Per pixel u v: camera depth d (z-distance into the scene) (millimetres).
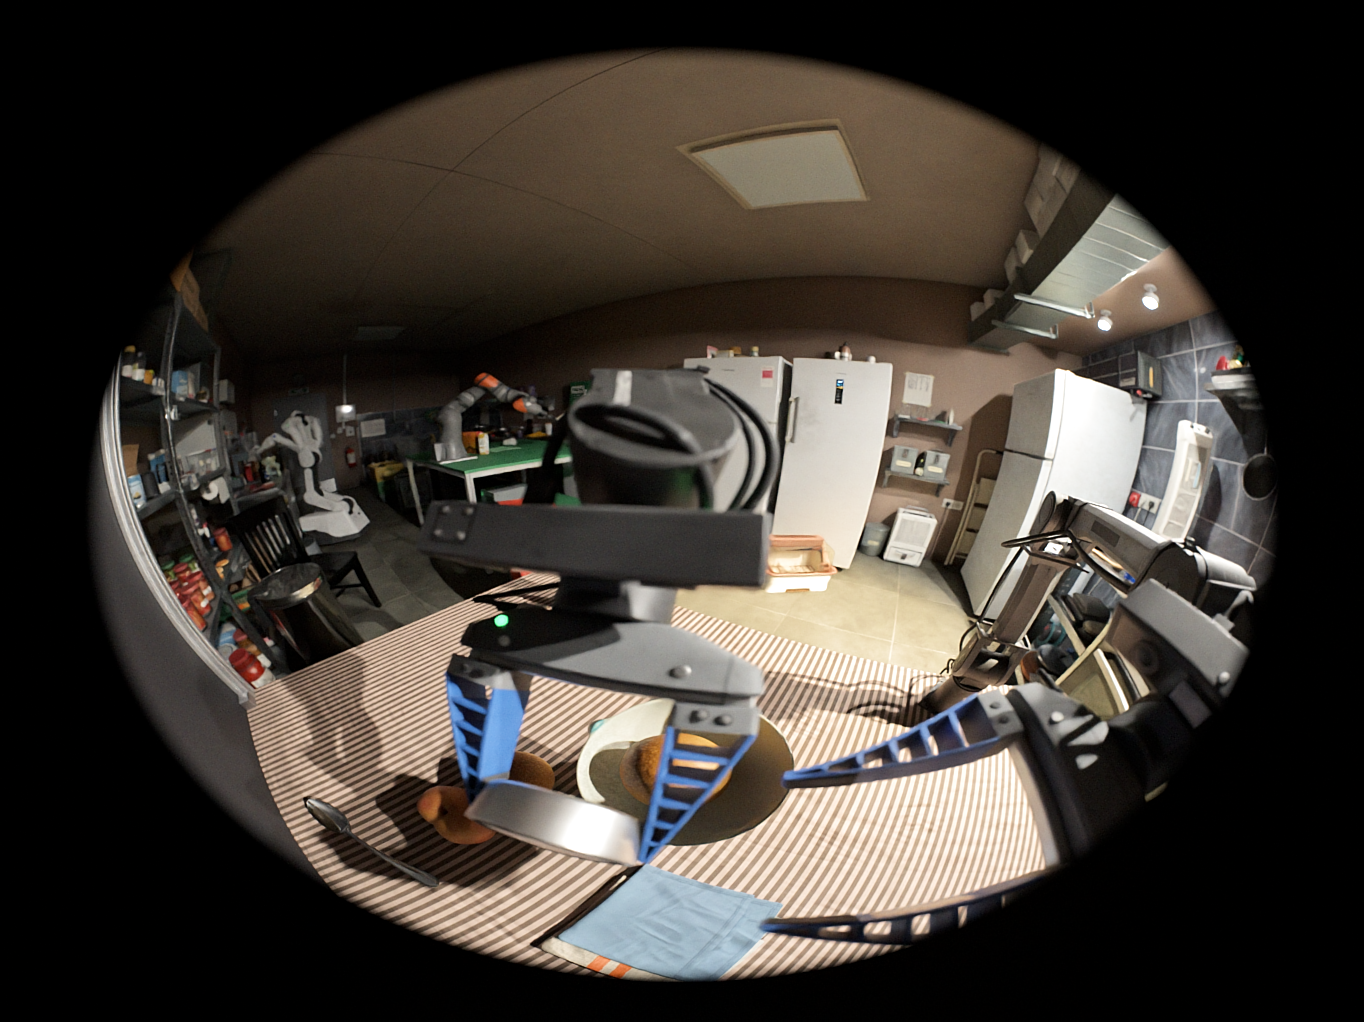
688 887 119
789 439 2047
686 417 114
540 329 3764
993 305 1144
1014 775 180
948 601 1773
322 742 194
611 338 3268
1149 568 75
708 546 91
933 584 2009
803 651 552
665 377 130
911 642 1415
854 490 1984
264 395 2314
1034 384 1163
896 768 75
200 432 551
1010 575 1359
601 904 82
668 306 2795
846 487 2006
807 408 1954
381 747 238
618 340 3234
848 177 614
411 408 4705
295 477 3224
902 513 2234
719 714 102
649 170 745
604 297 2901
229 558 639
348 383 3519
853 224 1090
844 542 2130
